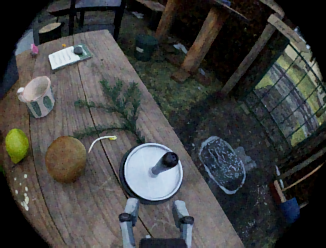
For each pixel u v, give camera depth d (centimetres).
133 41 198.7
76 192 24.4
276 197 122.0
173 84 168.2
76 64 42.0
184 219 11.8
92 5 103.9
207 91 181.3
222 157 135.0
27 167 22.0
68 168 21.0
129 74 45.9
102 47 50.4
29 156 23.5
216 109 168.3
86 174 27.1
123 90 41.6
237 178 127.0
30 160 23.2
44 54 40.5
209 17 123.0
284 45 106.2
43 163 24.4
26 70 34.2
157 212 27.3
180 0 148.1
